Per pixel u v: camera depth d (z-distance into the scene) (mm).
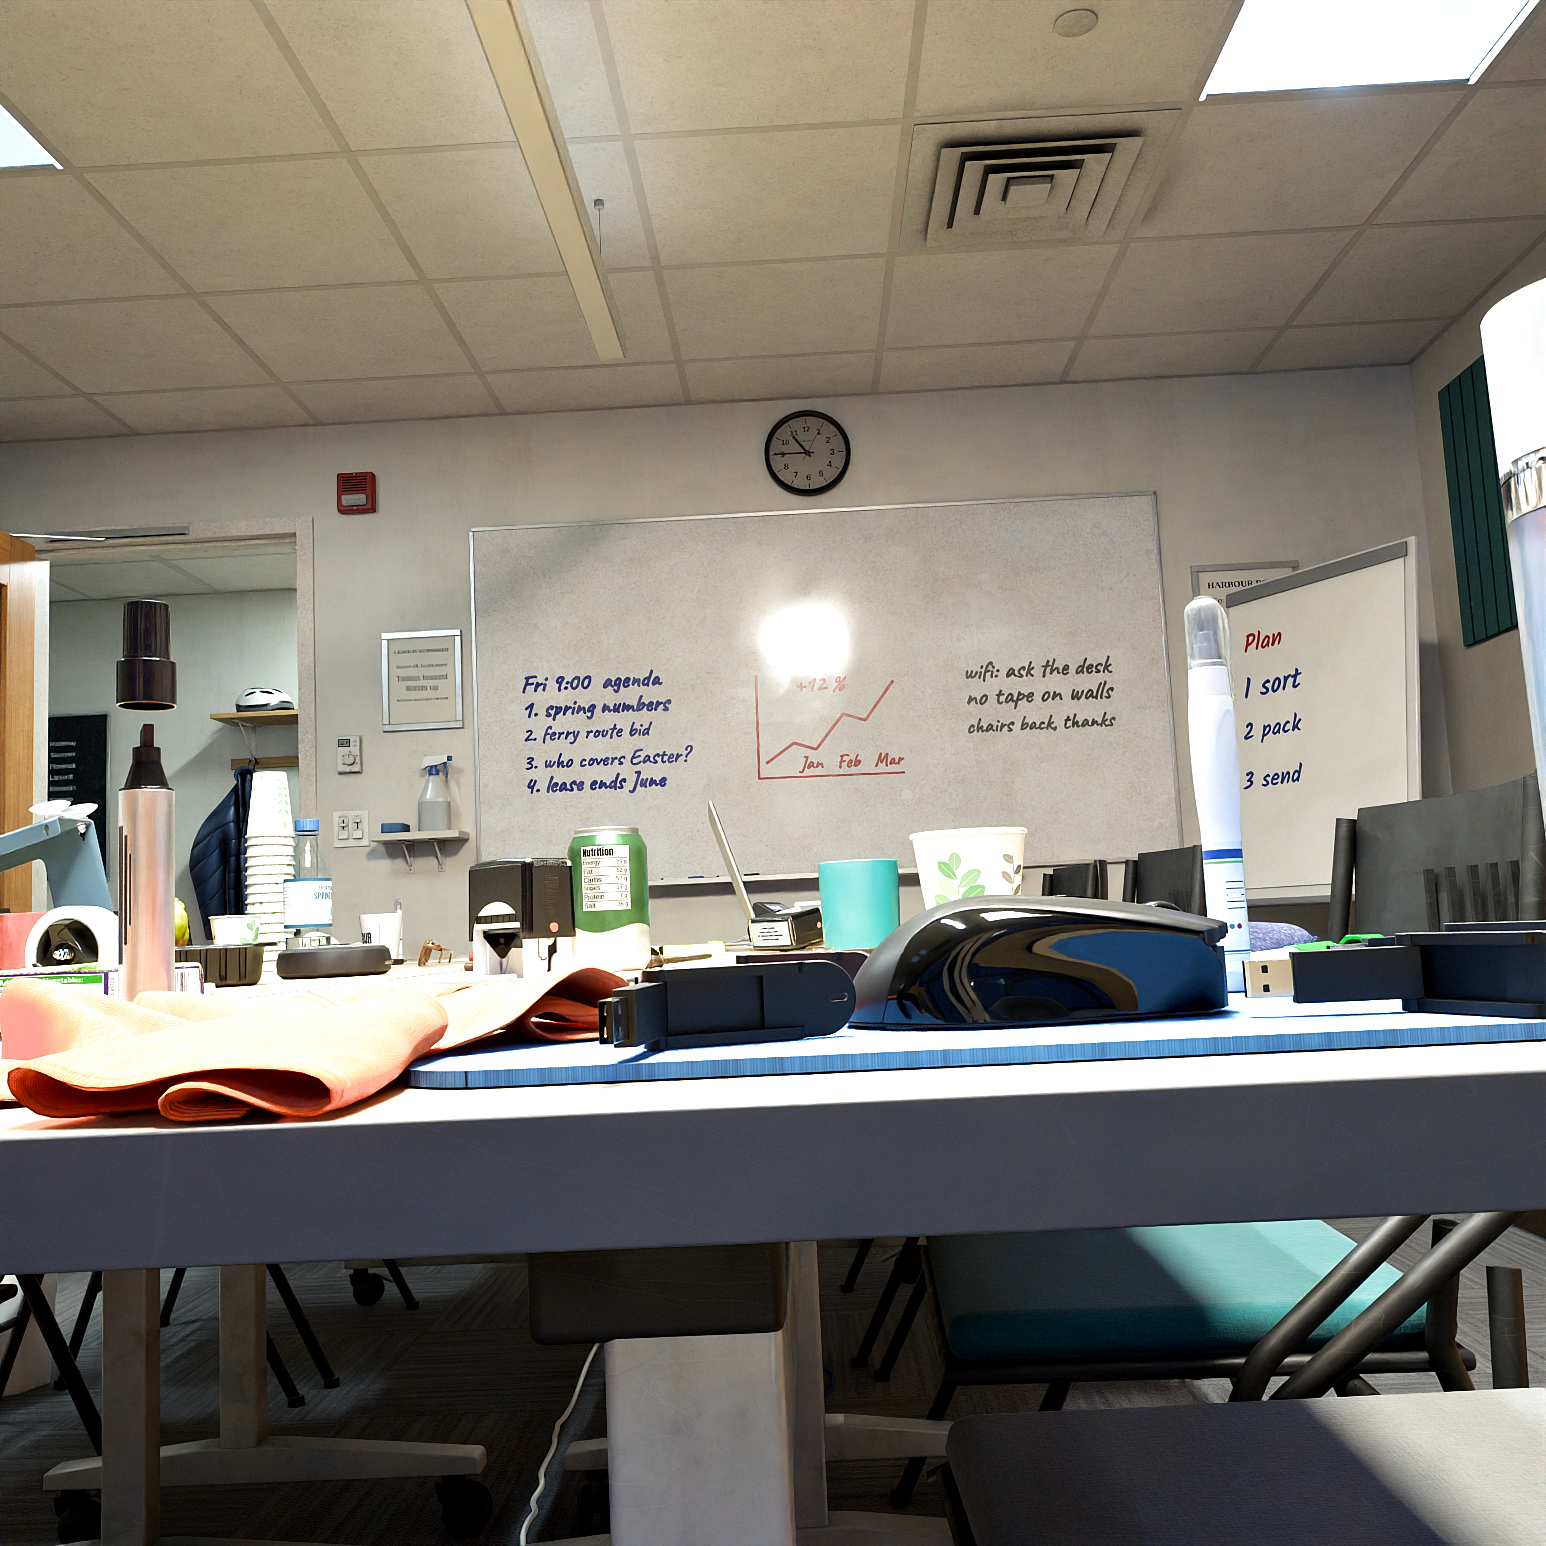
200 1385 2534
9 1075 283
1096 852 4405
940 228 3490
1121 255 3704
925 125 3049
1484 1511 698
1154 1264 1215
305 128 2958
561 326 3976
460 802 4492
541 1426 2237
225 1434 1851
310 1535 1863
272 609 6718
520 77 2280
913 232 3521
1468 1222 920
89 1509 1847
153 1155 266
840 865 1401
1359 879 1501
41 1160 266
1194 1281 1154
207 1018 418
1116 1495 738
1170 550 4516
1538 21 2794
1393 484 4519
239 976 1377
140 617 509
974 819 4427
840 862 1402
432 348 4082
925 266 3716
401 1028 323
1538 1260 2956
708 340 4117
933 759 4451
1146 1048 311
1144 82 2936
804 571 4527
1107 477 4547
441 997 447
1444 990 347
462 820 4486
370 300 3760
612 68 2801
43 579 4738
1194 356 4409
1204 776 474
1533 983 320
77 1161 266
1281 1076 269
